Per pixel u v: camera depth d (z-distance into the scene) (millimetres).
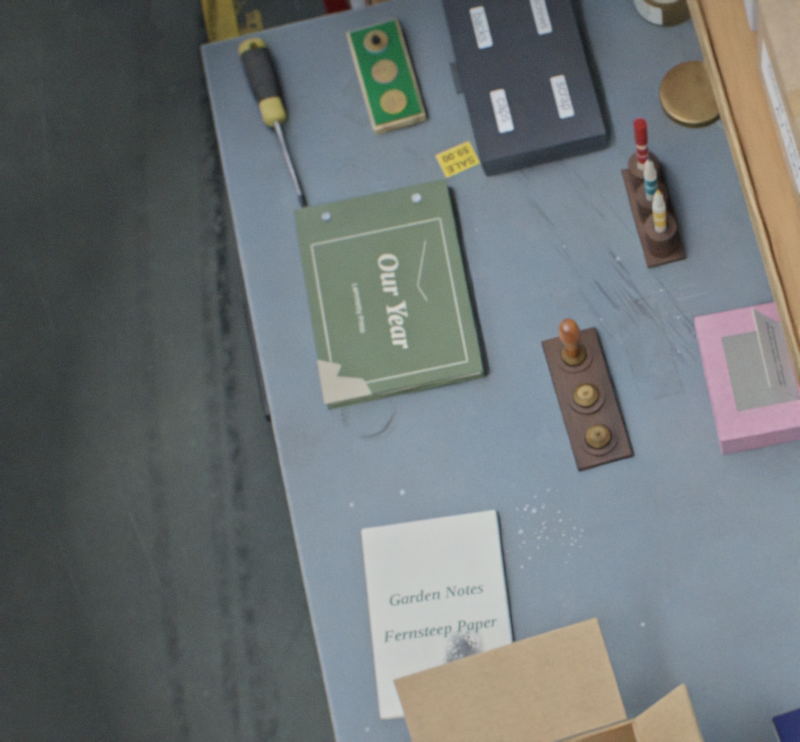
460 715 1812
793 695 1990
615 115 2191
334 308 2100
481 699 1812
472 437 2076
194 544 2977
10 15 3262
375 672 1999
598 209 2156
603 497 2055
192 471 3013
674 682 1995
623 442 2063
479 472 2064
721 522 2046
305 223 2131
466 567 2020
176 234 3135
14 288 3108
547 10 2189
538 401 2088
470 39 2178
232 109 2197
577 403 2070
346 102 2198
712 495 2055
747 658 2002
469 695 1810
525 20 2186
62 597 2952
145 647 2928
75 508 2995
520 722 1822
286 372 2099
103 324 3088
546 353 2094
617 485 2059
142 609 2946
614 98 2198
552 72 2165
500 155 2134
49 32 3251
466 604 2008
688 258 2138
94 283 3110
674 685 1994
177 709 2899
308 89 2204
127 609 2946
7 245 3131
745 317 2063
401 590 2013
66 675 2915
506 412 2084
